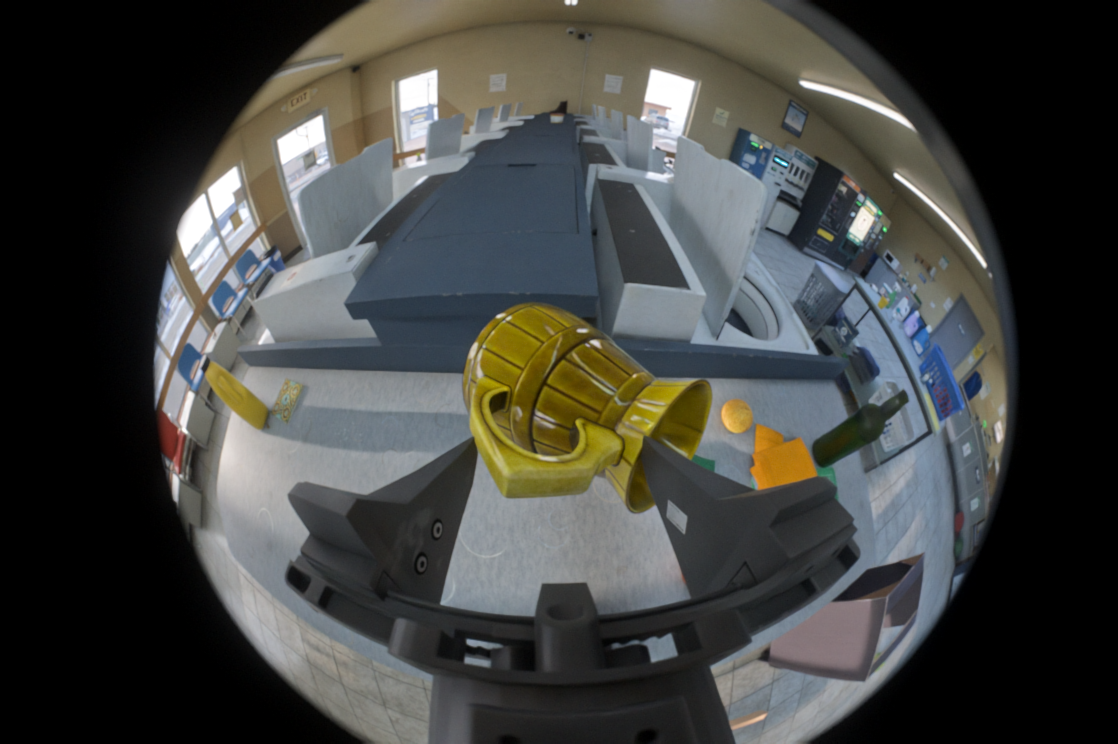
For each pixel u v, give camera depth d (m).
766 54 0.895
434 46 1.200
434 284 0.341
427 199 0.519
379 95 1.557
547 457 0.102
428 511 0.071
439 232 0.423
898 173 1.283
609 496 0.416
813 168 2.556
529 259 0.387
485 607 0.287
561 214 0.485
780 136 2.423
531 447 0.170
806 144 2.368
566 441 0.154
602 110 1.617
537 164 0.704
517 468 0.089
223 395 0.202
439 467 0.085
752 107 2.140
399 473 0.382
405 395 0.463
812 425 0.530
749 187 0.344
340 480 0.343
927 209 1.217
